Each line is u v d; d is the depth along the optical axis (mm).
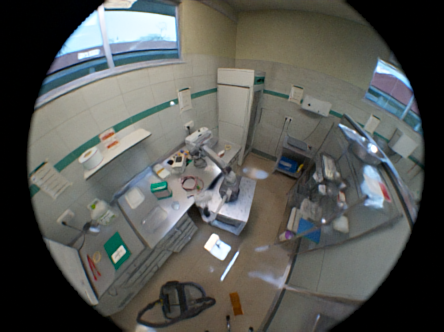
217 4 832
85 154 544
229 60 1661
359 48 654
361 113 1127
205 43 1112
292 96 1692
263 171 2503
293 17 877
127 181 1044
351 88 1049
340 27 635
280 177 2383
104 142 650
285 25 1016
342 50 824
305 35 980
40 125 229
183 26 769
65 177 460
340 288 342
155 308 695
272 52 1400
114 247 620
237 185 1076
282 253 1313
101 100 572
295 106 1766
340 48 823
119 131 810
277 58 1427
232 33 1355
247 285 1028
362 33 500
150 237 751
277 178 2362
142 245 704
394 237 214
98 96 539
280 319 525
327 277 509
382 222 337
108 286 384
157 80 915
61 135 383
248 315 734
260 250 1373
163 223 856
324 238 855
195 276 1096
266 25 1138
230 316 731
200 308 490
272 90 1821
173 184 1164
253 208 1875
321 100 1359
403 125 678
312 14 718
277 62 1470
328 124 1584
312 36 938
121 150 732
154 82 900
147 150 1164
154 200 1007
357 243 454
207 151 990
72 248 423
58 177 405
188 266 1184
